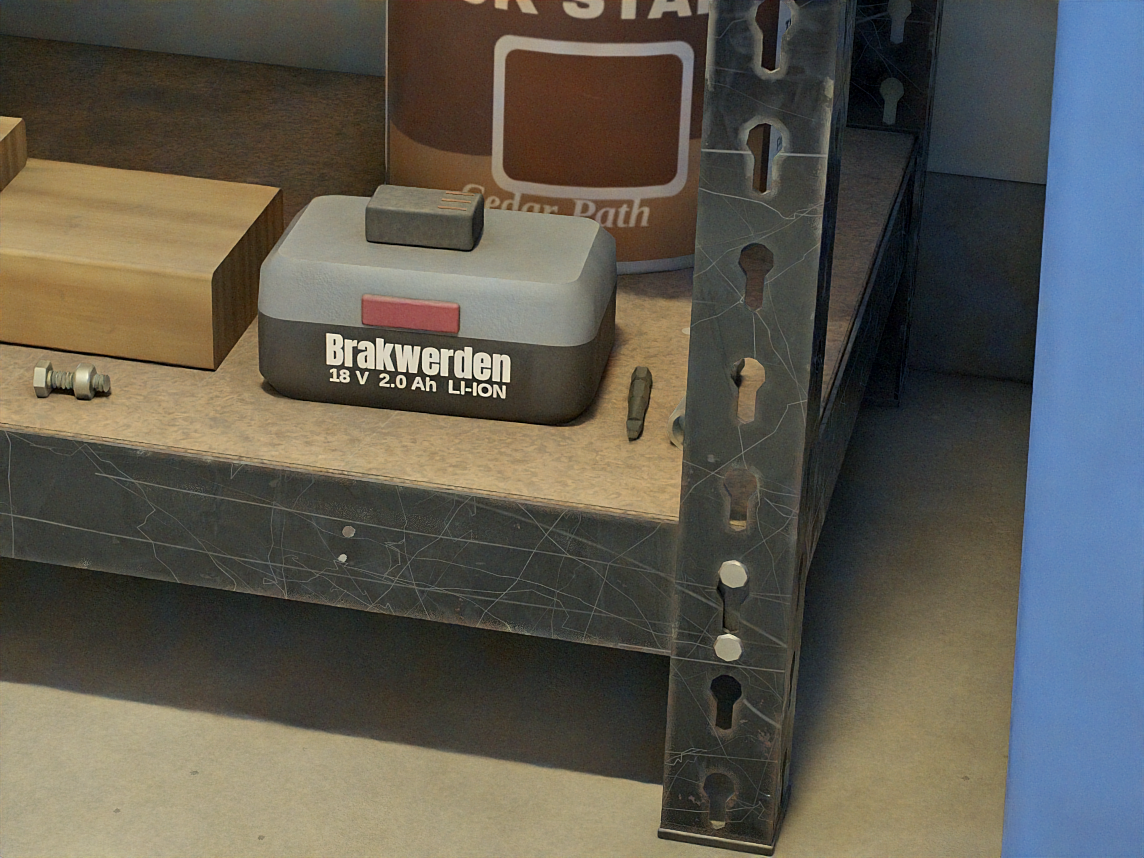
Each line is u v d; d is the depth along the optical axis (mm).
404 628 1019
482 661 999
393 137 1065
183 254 936
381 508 873
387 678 986
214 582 901
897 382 1205
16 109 1175
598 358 914
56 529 906
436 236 909
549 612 876
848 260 1052
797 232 795
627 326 987
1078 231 576
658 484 873
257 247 974
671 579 860
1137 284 576
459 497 865
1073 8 557
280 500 881
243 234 955
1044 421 604
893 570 1074
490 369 899
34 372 911
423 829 900
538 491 866
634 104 1001
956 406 1214
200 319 929
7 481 902
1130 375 586
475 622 884
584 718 966
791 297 804
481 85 1009
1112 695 626
